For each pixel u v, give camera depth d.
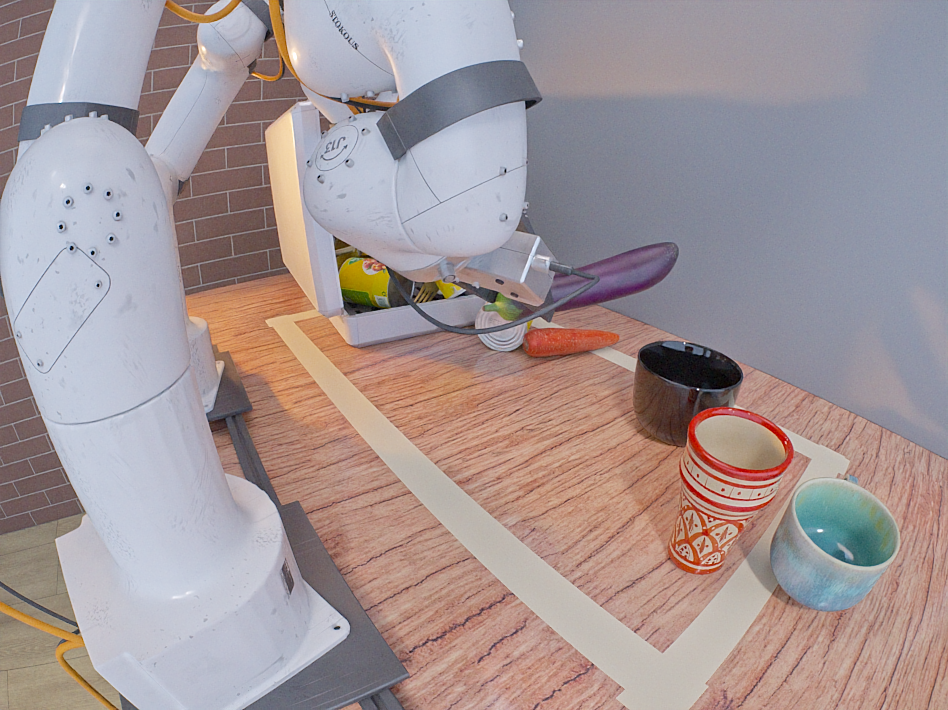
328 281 0.605
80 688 0.557
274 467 0.415
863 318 0.465
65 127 0.097
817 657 0.204
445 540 0.345
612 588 0.296
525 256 0.296
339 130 0.223
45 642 0.619
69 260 0.104
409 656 0.245
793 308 0.556
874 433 0.448
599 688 0.221
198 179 1.072
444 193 0.198
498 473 0.424
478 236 0.217
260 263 1.279
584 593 0.294
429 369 0.618
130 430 0.136
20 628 0.612
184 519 0.161
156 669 0.131
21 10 0.498
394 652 0.247
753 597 0.268
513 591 0.298
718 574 0.296
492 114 0.187
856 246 0.452
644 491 0.395
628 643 0.250
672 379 0.515
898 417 0.435
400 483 0.407
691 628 0.254
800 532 0.241
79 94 0.157
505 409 0.529
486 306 0.447
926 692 0.134
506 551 0.335
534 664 0.241
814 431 0.466
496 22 0.170
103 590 0.153
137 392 0.137
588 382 0.591
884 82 0.341
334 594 0.260
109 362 0.125
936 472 0.352
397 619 0.272
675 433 0.429
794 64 0.439
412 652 0.248
